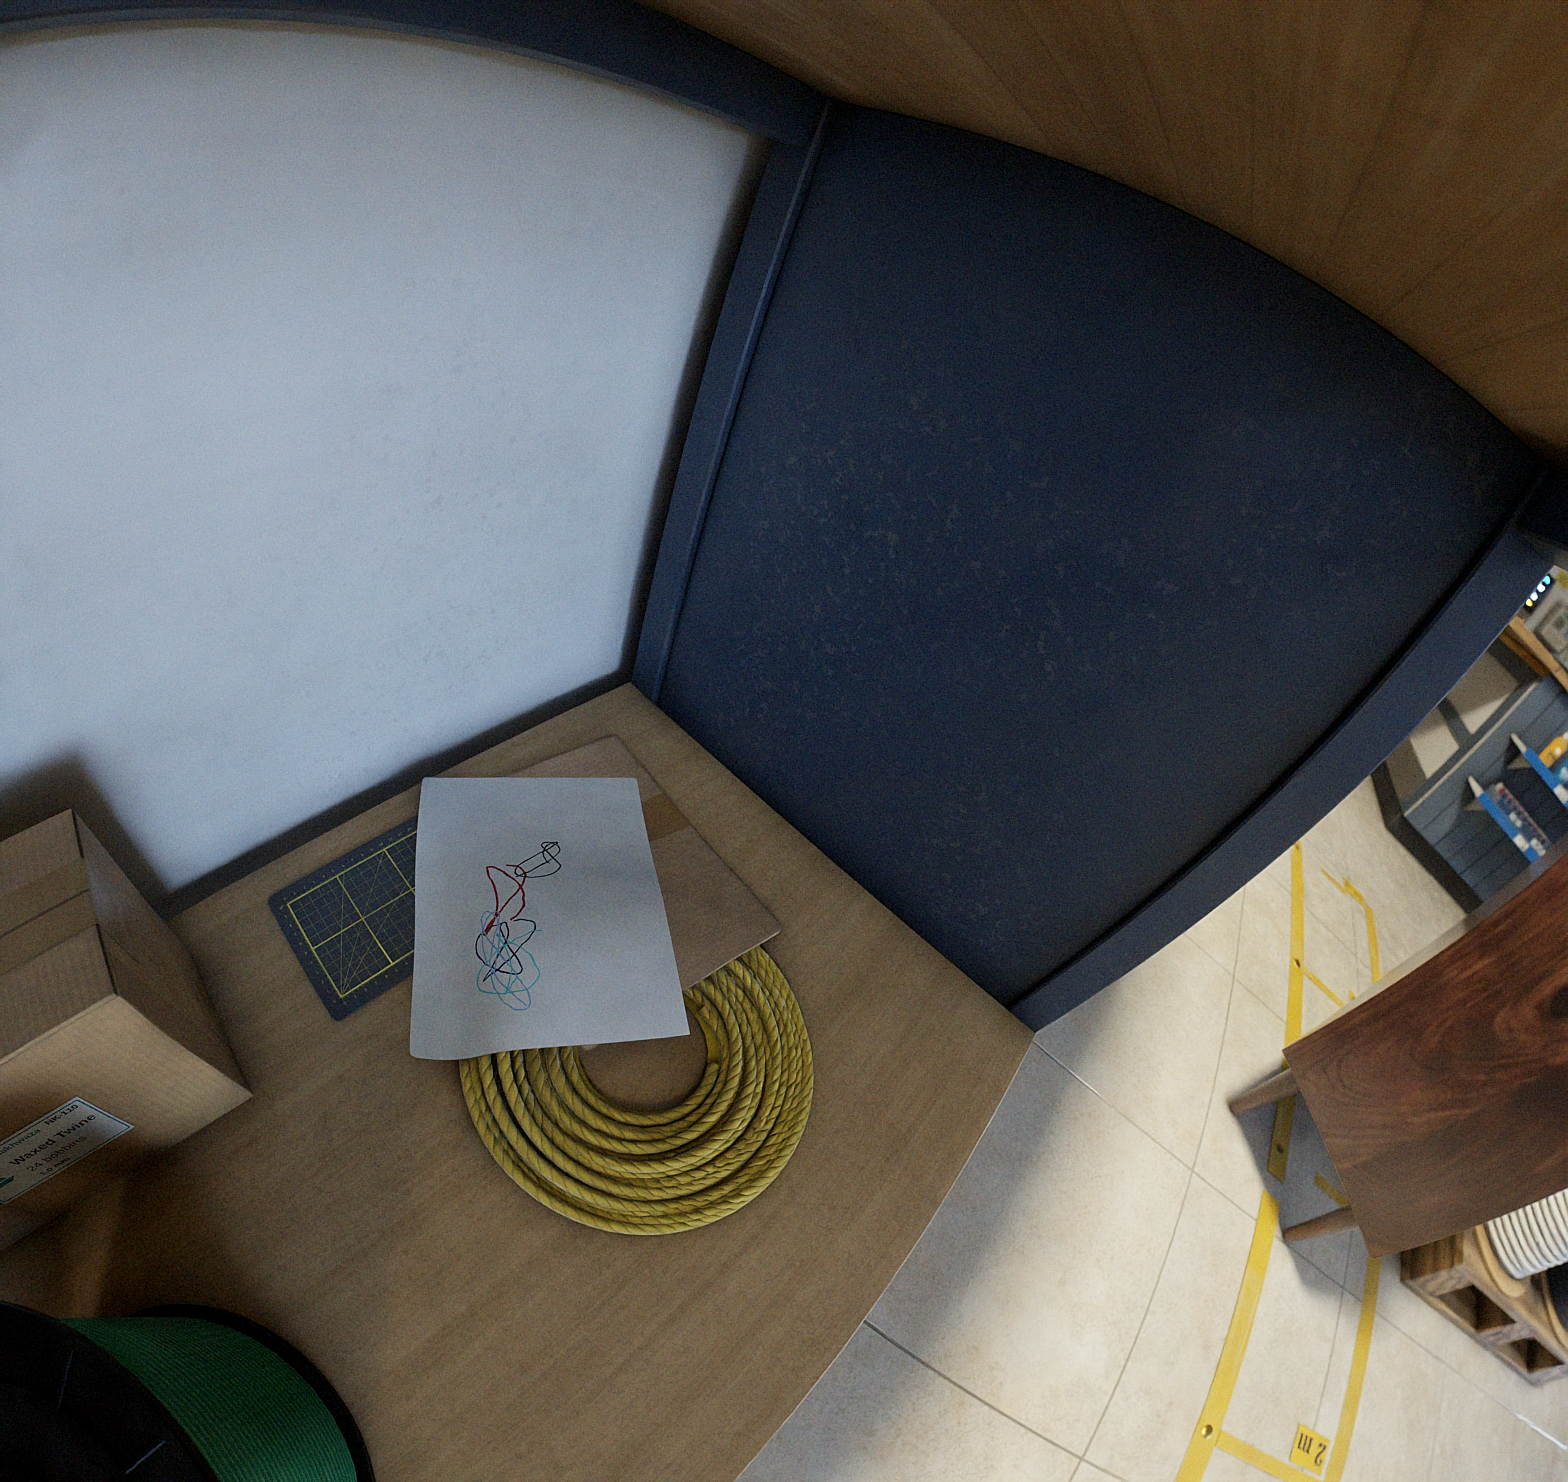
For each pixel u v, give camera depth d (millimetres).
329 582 386
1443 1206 417
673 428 564
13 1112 149
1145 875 452
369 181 226
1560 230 55
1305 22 61
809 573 538
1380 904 1418
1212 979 998
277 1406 161
